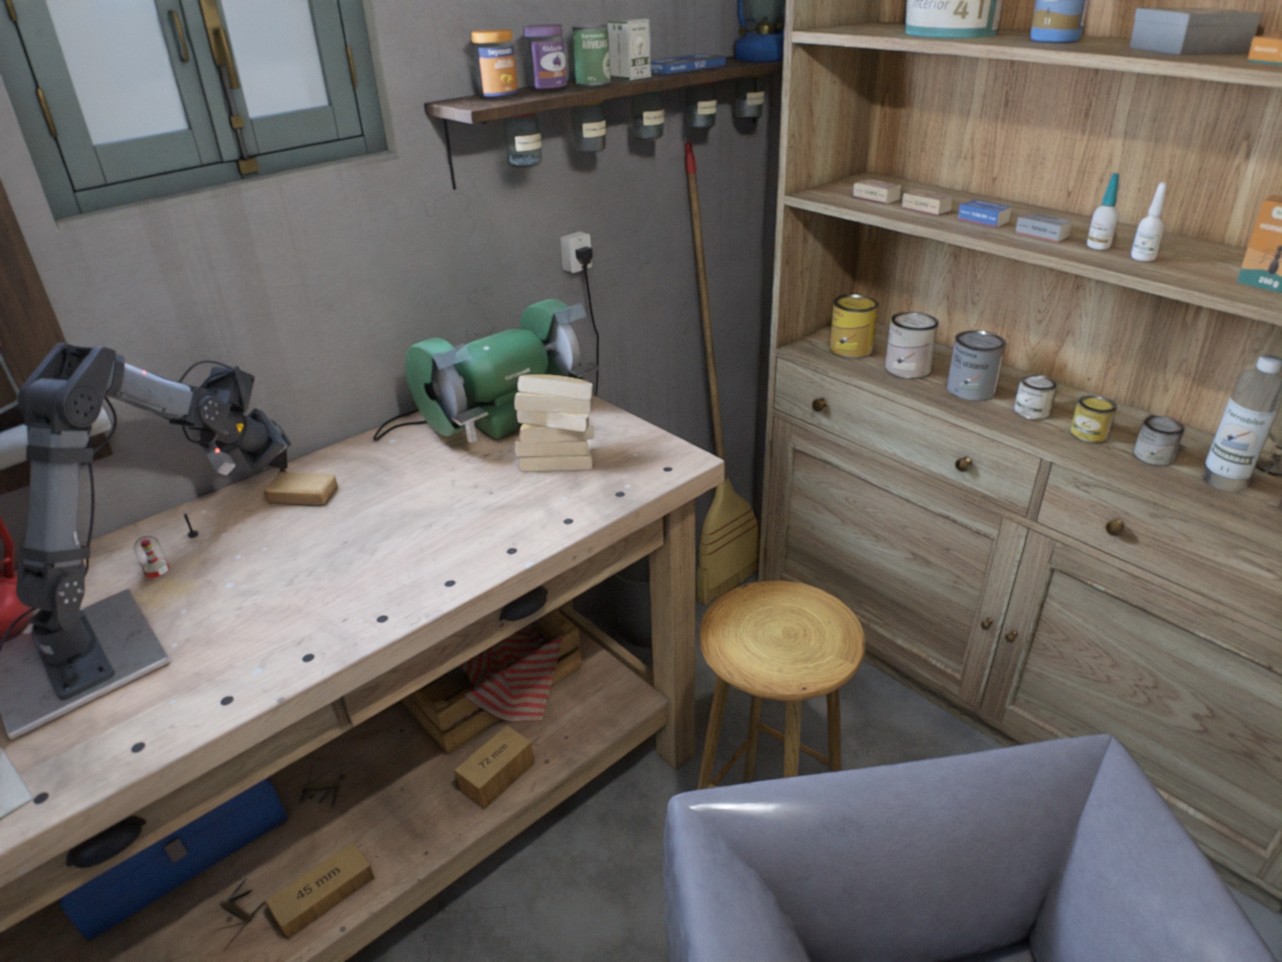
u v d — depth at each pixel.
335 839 1.662
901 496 1.995
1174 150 1.556
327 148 1.539
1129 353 1.771
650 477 1.584
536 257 1.918
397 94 1.554
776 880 1.133
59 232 1.273
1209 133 1.502
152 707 1.131
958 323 2.052
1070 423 1.755
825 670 1.455
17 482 1.348
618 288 2.126
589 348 2.139
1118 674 1.748
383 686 1.328
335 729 1.294
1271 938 1.654
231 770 1.189
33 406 1.114
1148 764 1.775
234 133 1.421
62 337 1.315
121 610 1.286
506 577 1.348
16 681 1.160
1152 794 1.142
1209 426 1.705
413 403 1.845
